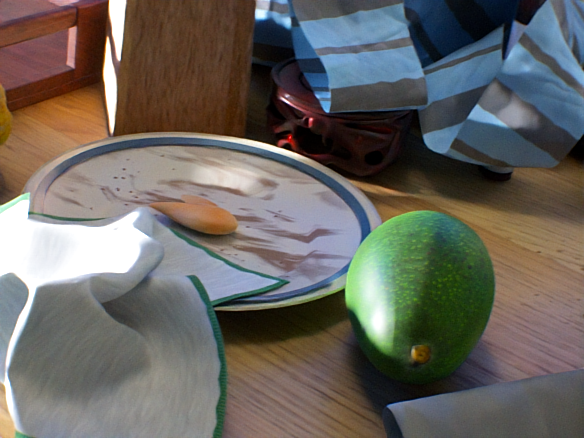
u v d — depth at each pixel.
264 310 0.666
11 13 0.958
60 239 0.634
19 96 0.832
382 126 0.785
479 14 0.880
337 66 0.753
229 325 0.651
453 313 0.589
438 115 0.811
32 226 0.639
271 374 0.619
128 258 0.610
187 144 0.786
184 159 0.775
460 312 0.591
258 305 0.639
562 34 0.783
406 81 0.765
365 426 0.593
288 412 0.595
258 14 0.889
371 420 0.597
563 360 0.659
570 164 0.863
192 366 0.598
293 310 0.669
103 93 0.862
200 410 0.575
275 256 0.704
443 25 0.871
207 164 0.774
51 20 0.829
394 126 0.788
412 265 0.598
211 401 0.576
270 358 0.630
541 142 0.773
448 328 0.585
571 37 0.810
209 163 0.775
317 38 0.766
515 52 0.770
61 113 0.838
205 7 0.789
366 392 0.615
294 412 0.596
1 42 0.802
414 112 0.894
